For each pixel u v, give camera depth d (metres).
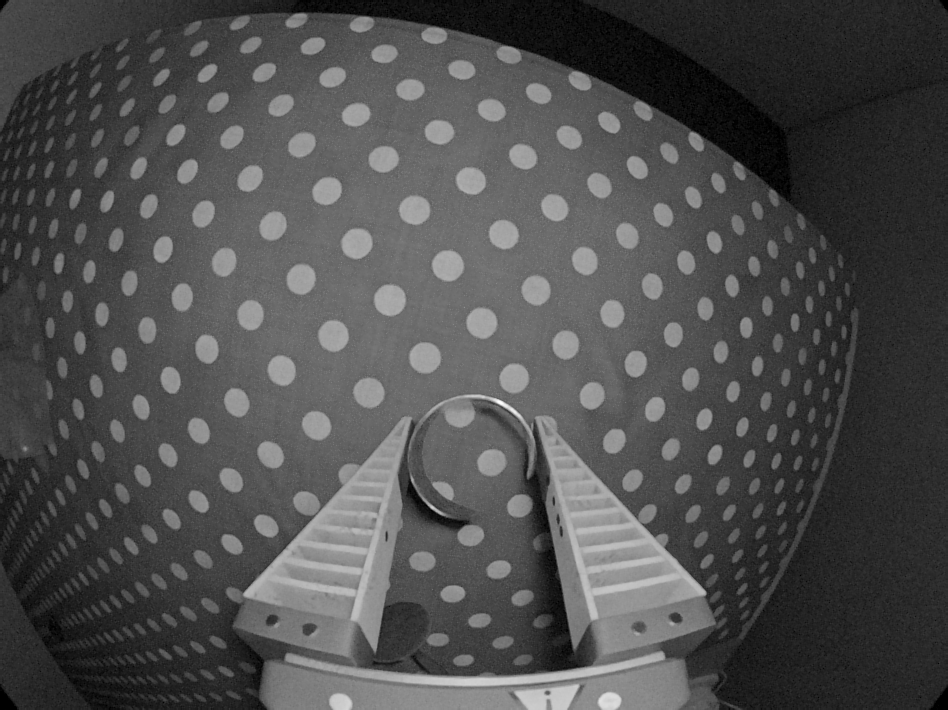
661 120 0.250
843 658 0.451
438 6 1.021
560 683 0.062
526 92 0.230
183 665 0.212
